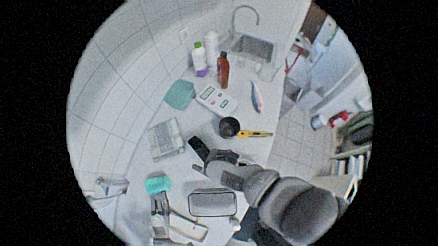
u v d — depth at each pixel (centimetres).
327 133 142.8
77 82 10.6
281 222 8.8
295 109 159.2
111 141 30.5
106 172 28.2
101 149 25.6
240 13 74.0
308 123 150.0
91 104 18.3
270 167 126.9
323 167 120.7
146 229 30.0
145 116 48.1
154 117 53.6
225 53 41.7
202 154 47.0
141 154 46.0
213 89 54.0
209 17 54.1
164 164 44.9
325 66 118.4
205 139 49.7
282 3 45.9
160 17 26.6
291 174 121.7
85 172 16.5
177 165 45.1
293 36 71.1
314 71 158.2
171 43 41.9
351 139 86.3
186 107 54.7
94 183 20.3
